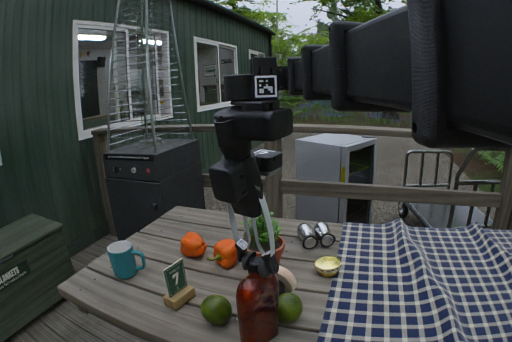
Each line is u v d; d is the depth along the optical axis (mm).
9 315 1195
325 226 1008
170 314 678
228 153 422
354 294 715
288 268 867
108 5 2370
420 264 749
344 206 2076
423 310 604
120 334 1459
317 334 599
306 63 253
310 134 7829
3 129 1601
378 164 4757
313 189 1884
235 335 612
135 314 669
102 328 1486
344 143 2075
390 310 633
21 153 1782
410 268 772
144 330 617
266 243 840
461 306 582
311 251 952
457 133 75
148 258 948
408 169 4406
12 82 1609
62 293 739
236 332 621
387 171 4353
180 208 1352
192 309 700
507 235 851
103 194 2565
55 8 1810
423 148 5887
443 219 2029
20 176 1776
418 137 81
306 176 2275
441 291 627
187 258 940
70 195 2275
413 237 958
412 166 4562
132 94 8777
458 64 64
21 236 1456
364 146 2127
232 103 425
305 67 254
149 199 1613
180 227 1163
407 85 98
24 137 1795
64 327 1433
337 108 170
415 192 1655
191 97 4034
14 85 1635
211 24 4311
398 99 107
